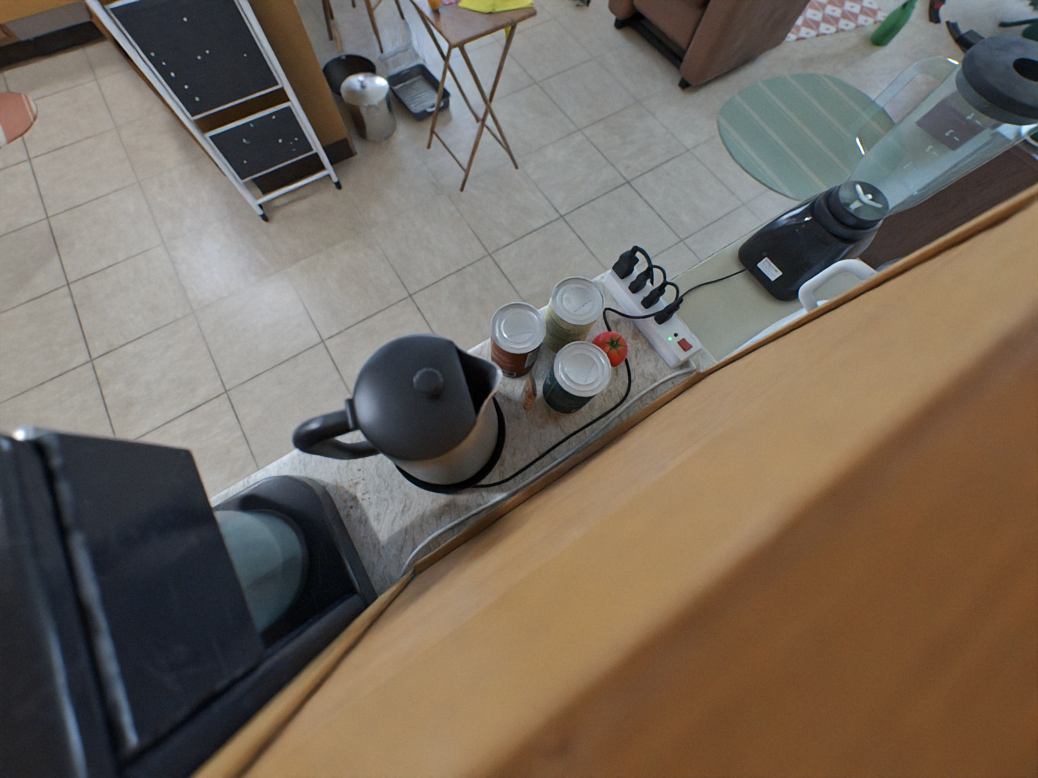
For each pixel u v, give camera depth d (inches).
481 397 19.97
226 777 5.12
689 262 67.53
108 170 71.09
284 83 53.90
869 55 87.42
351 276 64.90
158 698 6.77
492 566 8.35
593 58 84.74
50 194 68.96
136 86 78.42
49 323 60.71
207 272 64.46
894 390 3.06
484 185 72.12
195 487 10.50
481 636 3.70
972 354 2.85
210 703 7.79
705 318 30.97
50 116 75.14
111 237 66.28
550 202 71.17
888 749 2.05
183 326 61.10
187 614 8.19
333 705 5.83
